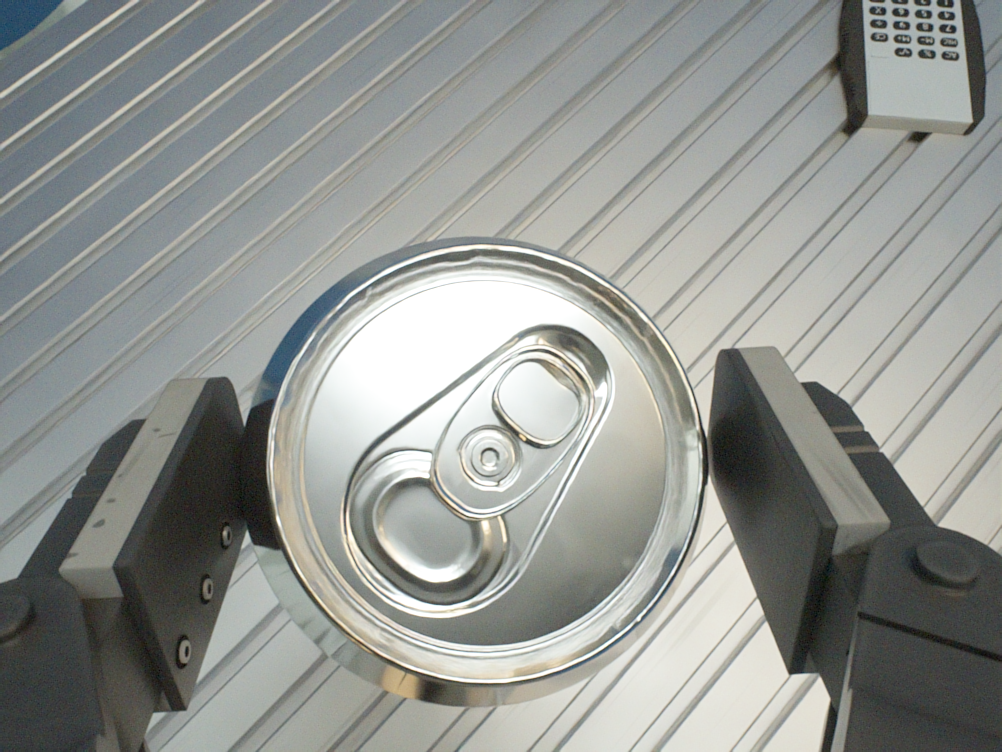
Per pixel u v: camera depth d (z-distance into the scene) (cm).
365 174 49.1
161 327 46.5
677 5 53.4
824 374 43.9
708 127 49.9
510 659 9.9
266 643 39.7
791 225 47.2
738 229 47.2
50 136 50.7
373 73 51.8
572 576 10.0
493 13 53.4
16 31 53.0
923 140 49.2
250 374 44.7
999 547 41.6
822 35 52.1
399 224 47.8
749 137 49.4
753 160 48.8
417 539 9.9
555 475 10.2
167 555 8.5
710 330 45.0
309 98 51.3
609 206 48.4
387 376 10.1
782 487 8.7
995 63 51.1
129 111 51.7
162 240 47.8
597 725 37.9
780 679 38.5
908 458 42.1
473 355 10.3
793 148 49.1
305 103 51.1
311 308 11.1
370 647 9.2
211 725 38.3
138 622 8.0
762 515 9.4
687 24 52.7
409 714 38.3
